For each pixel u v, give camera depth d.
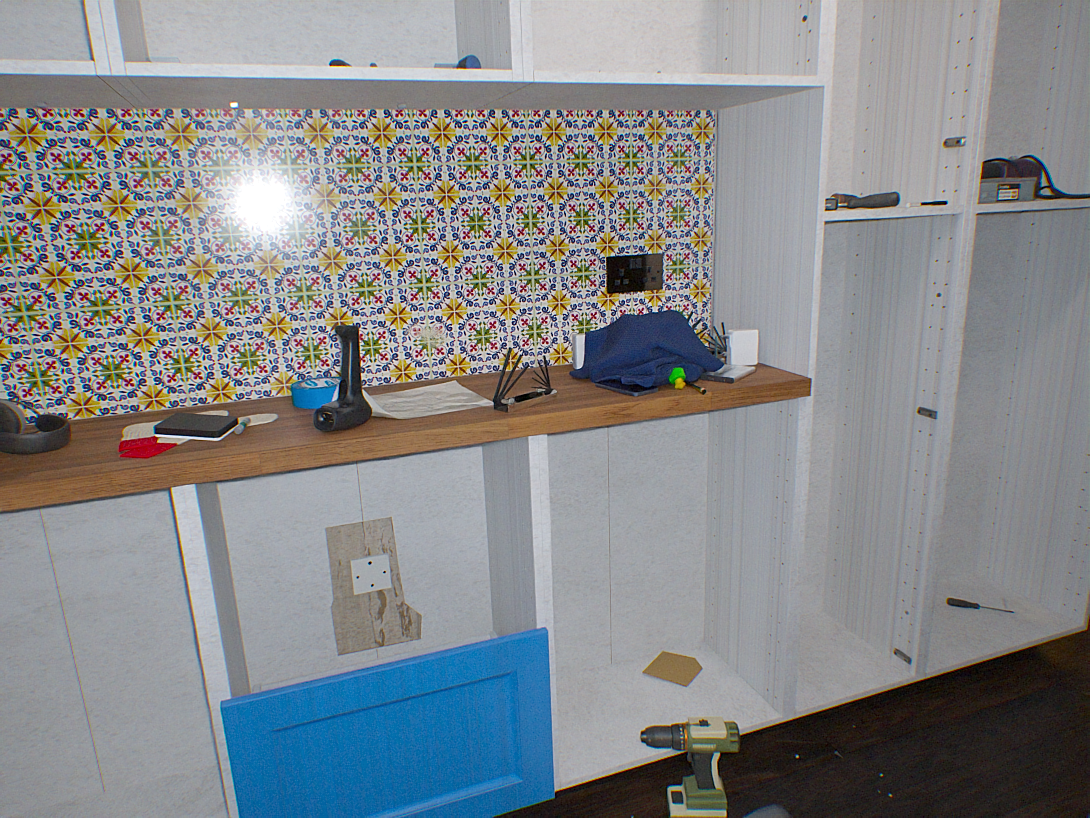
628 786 1.731
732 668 1.985
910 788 1.695
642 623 2.028
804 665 1.986
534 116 1.628
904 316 1.812
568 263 1.734
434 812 1.499
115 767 1.635
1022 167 1.871
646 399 1.456
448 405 1.464
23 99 1.229
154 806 1.594
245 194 1.474
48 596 1.508
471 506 1.776
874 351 1.918
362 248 1.572
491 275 1.679
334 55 1.453
